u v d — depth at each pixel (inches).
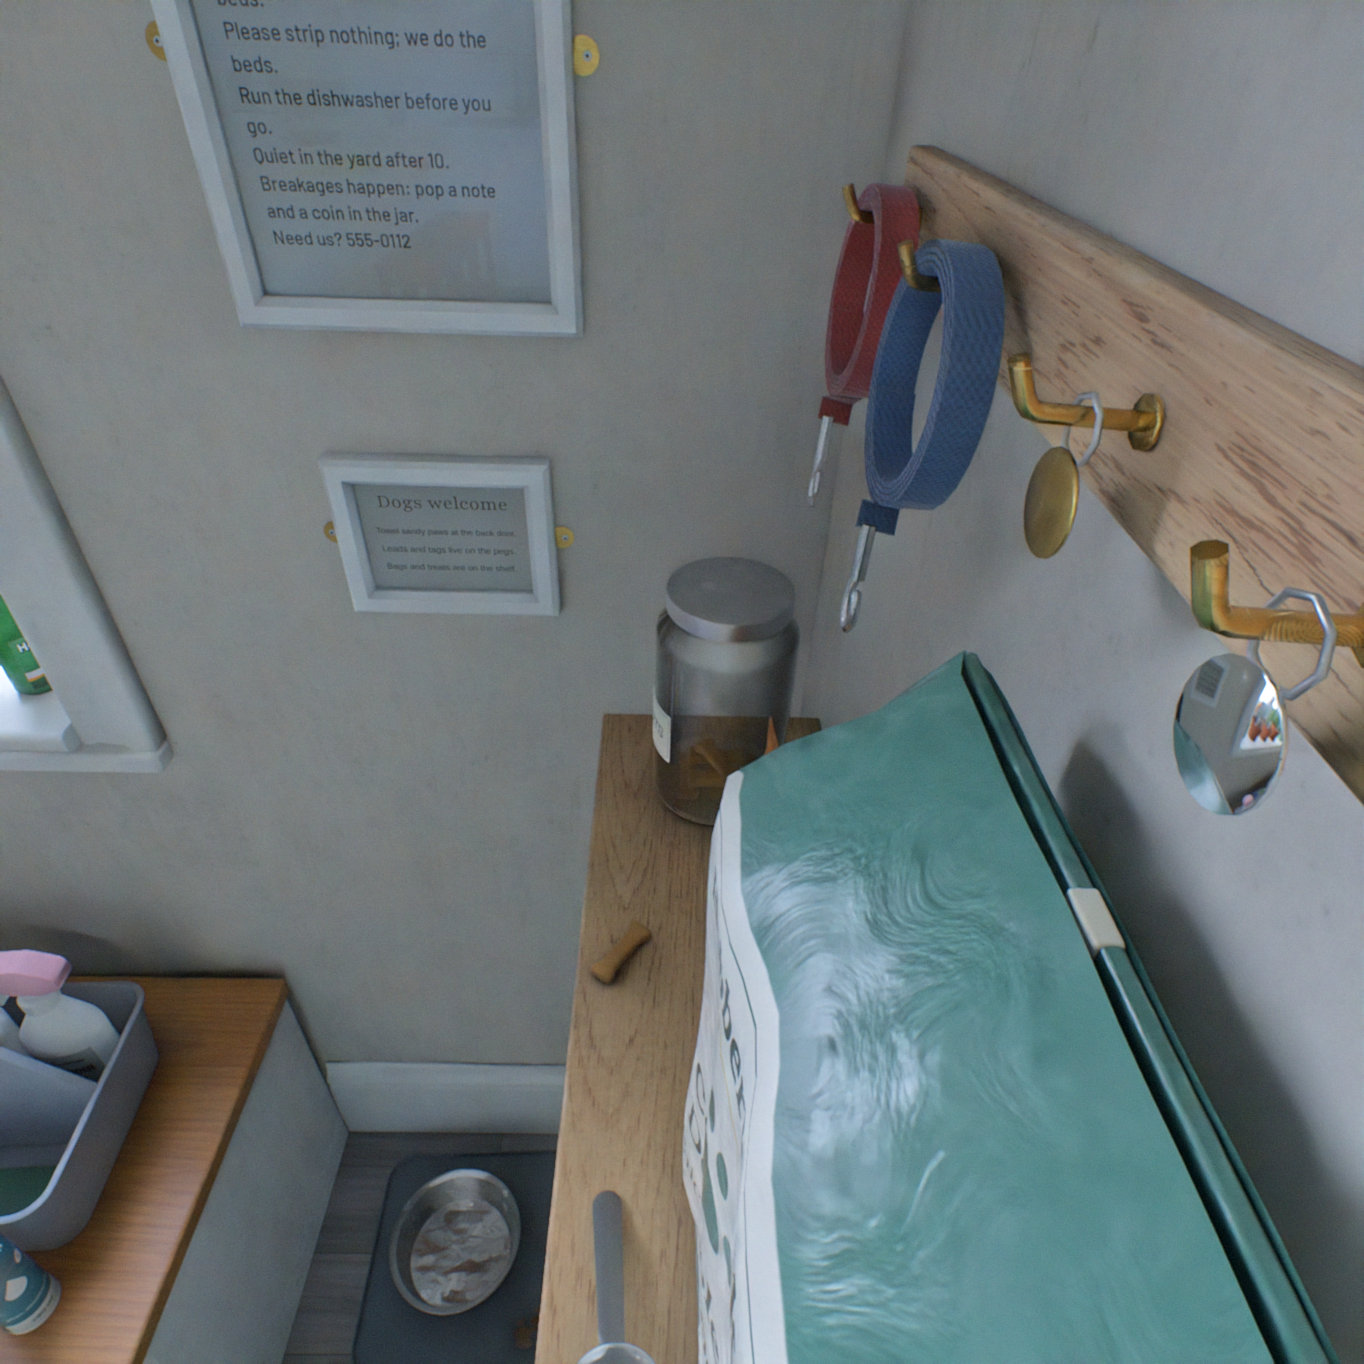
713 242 24.39
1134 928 10.29
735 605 22.62
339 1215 52.84
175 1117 39.68
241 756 36.77
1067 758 12.08
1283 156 8.05
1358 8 7.20
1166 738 9.72
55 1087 35.45
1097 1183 6.74
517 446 28.15
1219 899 8.75
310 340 26.05
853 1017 8.73
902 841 9.94
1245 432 7.57
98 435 27.89
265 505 29.45
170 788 37.96
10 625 34.22
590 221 24.05
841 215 23.97
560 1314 16.46
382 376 26.72
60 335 25.94
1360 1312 6.91
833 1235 7.34
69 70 21.89
